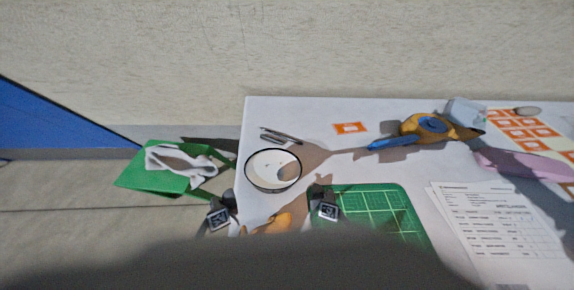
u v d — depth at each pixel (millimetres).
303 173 365
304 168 372
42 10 303
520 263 288
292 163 297
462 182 378
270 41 375
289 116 467
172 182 606
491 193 365
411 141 396
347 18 335
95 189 973
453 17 341
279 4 308
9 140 786
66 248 802
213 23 335
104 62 410
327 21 339
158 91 513
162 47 379
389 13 330
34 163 1042
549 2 322
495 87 555
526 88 566
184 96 539
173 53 394
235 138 861
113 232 853
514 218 335
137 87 493
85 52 383
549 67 480
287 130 436
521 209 347
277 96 518
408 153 417
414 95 579
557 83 548
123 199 951
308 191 338
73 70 428
